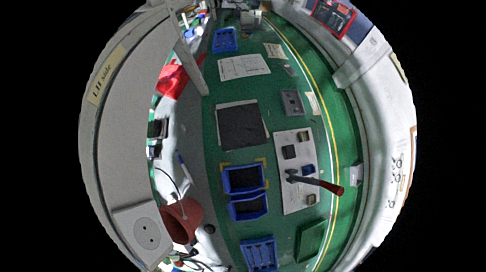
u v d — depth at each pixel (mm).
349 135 1359
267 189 443
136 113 88
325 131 502
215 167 455
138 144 92
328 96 1476
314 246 351
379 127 730
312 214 416
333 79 1411
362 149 1177
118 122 55
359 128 1227
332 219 1076
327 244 934
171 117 492
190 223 253
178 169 445
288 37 1812
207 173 448
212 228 378
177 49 204
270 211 422
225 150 467
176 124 486
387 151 549
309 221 407
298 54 1655
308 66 1593
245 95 522
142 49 62
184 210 291
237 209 401
